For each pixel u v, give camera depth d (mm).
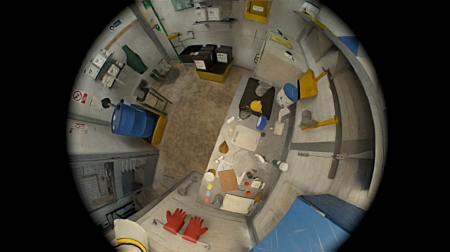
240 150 721
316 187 240
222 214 661
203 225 443
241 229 478
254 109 744
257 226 463
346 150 137
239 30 799
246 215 655
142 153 1073
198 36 1031
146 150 1215
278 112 767
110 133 667
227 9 414
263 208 576
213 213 641
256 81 793
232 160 725
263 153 728
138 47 653
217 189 696
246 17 484
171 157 1569
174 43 1186
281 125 732
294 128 659
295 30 403
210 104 1675
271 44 495
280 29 518
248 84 794
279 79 709
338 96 199
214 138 1605
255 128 752
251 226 526
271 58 516
